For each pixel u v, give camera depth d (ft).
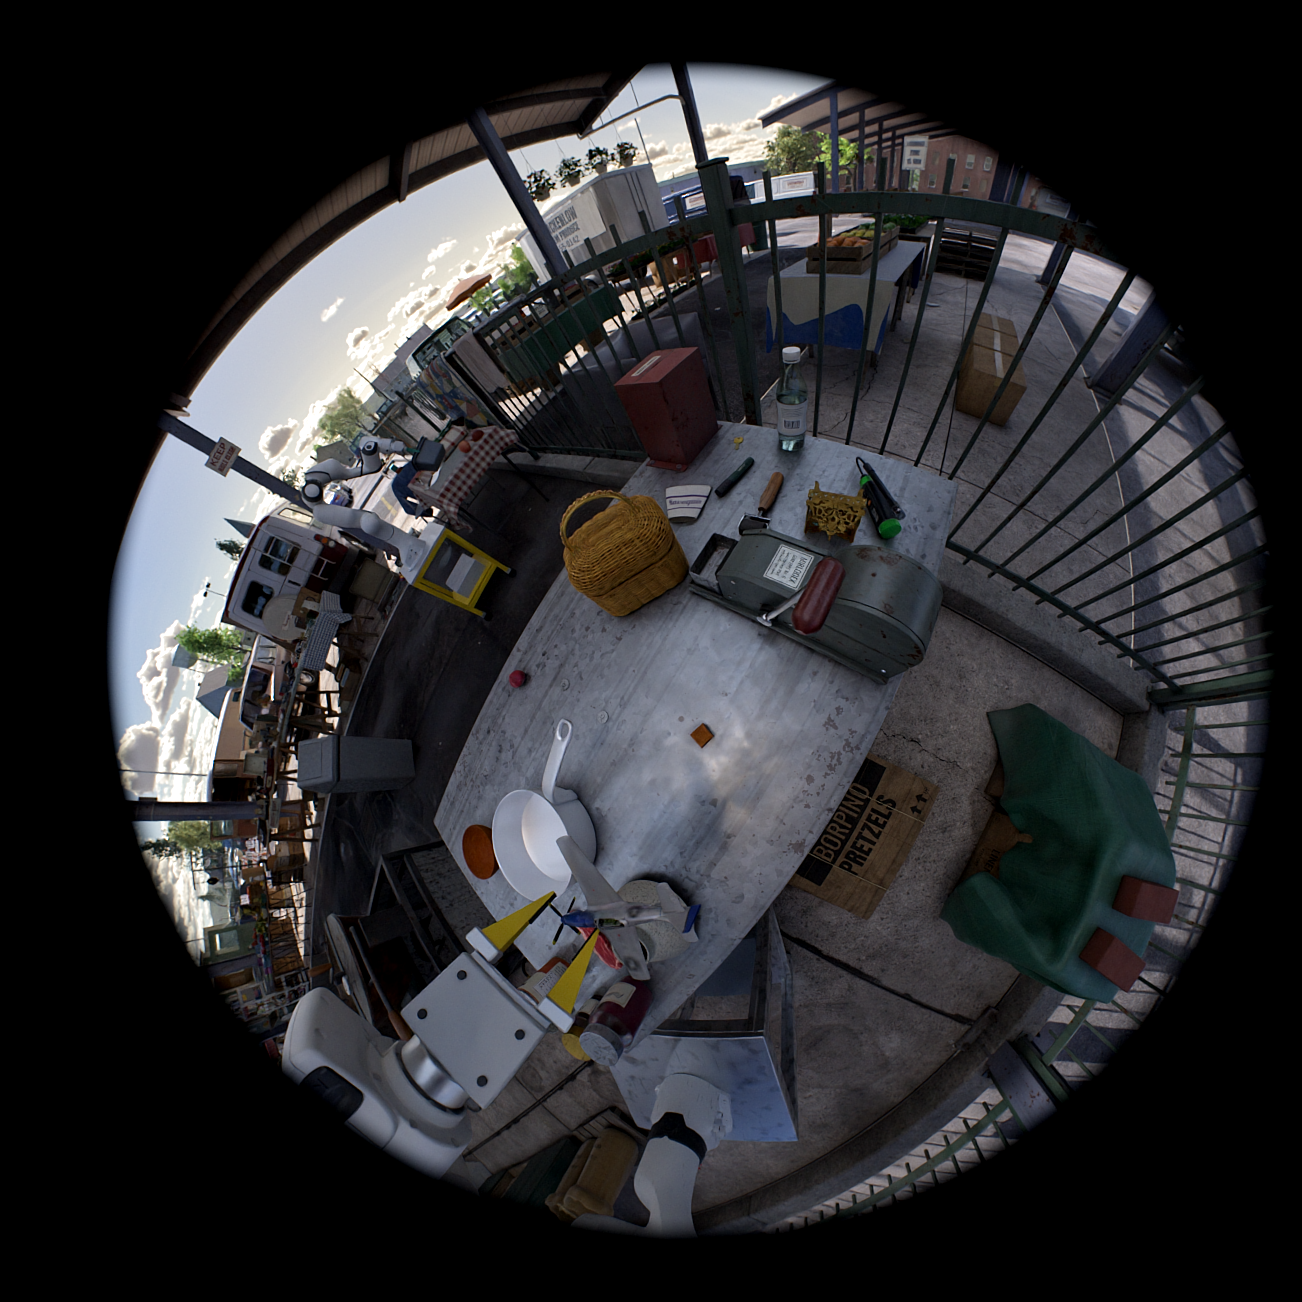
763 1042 1.012
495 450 4.564
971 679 3.072
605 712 1.632
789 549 1.174
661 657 1.635
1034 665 2.780
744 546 1.287
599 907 0.585
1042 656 2.718
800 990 2.517
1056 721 1.947
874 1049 1.869
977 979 1.822
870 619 0.874
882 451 2.398
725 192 0.834
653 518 1.344
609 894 0.589
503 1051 0.242
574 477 6.511
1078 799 1.378
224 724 9.352
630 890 1.209
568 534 5.991
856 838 2.925
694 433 1.875
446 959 2.629
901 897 2.594
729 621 1.579
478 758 1.844
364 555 10.907
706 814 1.329
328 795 7.504
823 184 0.623
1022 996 1.372
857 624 0.959
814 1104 1.680
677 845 1.319
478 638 5.998
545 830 1.518
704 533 1.796
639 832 1.388
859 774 3.142
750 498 1.779
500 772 1.749
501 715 1.877
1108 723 2.122
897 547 1.413
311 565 7.876
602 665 1.733
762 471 1.822
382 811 5.781
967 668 3.125
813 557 1.134
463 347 2.722
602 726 1.620
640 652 1.682
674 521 1.897
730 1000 2.685
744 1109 0.813
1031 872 1.486
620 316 2.217
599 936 1.231
